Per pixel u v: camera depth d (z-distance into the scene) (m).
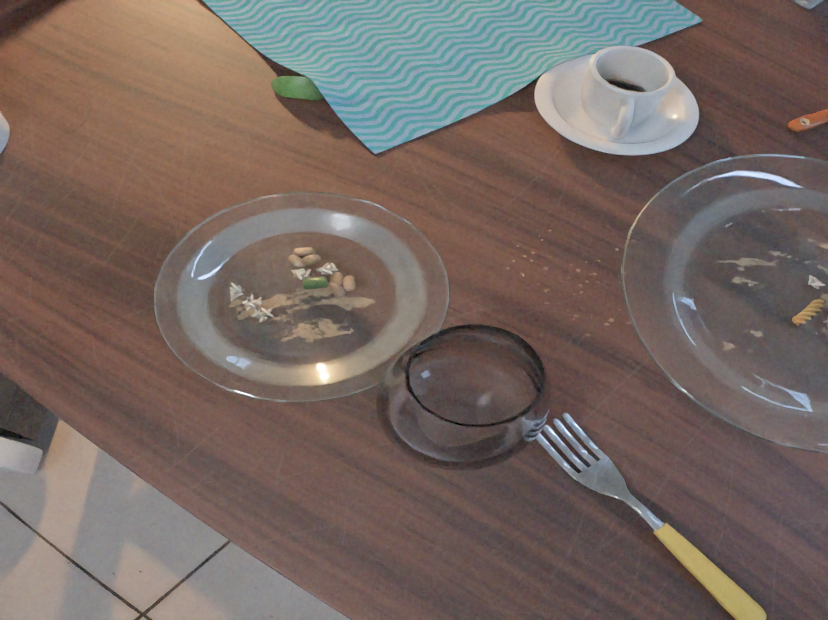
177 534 1.155
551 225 0.532
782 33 0.617
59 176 0.542
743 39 0.611
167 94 0.573
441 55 0.590
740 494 0.461
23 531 1.148
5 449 1.043
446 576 0.440
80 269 0.513
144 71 0.582
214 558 1.142
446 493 0.459
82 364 0.486
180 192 0.537
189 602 1.114
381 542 0.447
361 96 0.569
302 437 0.471
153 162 0.547
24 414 1.093
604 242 0.528
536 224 0.532
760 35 0.615
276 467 0.463
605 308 0.508
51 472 1.187
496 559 0.444
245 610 1.112
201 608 1.111
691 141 0.564
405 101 0.571
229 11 0.607
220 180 0.542
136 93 0.573
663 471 0.466
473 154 0.554
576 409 0.481
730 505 0.458
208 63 0.585
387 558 0.443
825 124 0.577
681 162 0.556
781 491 0.461
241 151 0.552
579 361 0.494
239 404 0.478
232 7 0.609
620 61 0.544
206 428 0.472
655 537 0.450
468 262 0.520
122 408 0.476
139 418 0.473
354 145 0.555
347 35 0.597
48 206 0.532
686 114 0.558
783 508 0.457
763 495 0.460
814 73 0.599
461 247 0.524
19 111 0.566
